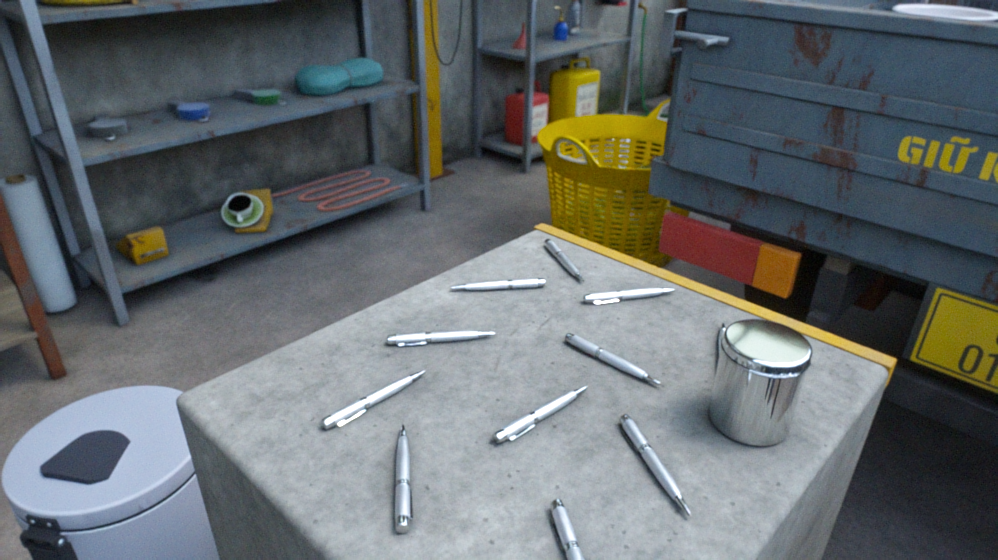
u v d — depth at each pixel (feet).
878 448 6.091
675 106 4.816
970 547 5.151
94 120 8.010
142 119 8.063
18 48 7.230
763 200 4.716
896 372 4.536
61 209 7.956
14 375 6.879
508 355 2.956
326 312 8.006
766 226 4.768
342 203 9.725
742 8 4.231
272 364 2.879
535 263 3.714
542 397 2.707
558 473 2.347
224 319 7.847
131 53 8.052
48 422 3.712
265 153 9.791
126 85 8.133
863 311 8.160
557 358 2.941
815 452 2.450
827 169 4.238
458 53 11.835
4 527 5.214
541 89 13.813
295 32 9.484
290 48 9.512
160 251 8.133
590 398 2.705
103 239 7.229
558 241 3.959
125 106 8.206
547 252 3.832
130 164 8.481
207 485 2.794
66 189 8.046
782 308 7.069
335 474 2.331
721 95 4.551
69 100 7.749
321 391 2.724
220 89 8.987
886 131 3.932
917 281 4.328
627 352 2.986
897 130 3.890
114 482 3.330
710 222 10.404
